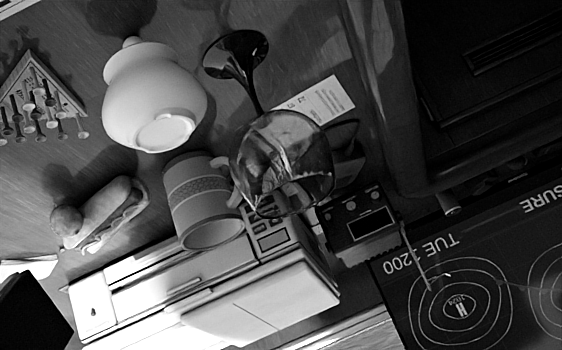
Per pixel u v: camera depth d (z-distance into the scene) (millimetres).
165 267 1089
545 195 1403
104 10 617
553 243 1367
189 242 899
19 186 820
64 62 658
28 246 962
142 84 581
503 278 1371
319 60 813
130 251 1102
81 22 620
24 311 101
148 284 1066
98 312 1076
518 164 1346
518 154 1270
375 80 843
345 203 1151
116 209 875
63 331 108
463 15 1356
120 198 852
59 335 106
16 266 978
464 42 1336
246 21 702
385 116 939
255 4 684
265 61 775
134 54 613
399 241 1218
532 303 1340
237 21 697
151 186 937
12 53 623
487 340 1340
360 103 943
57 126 700
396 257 1445
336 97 902
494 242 1399
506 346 1327
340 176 1071
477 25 1340
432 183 1254
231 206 857
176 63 622
